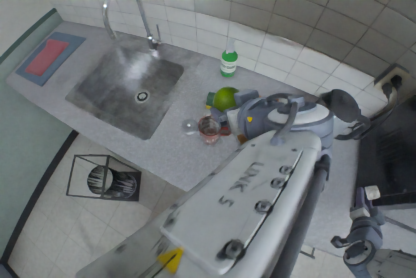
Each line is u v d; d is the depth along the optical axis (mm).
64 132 1468
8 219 1090
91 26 948
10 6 671
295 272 1175
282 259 56
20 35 808
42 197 1379
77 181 1453
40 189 1373
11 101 918
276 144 118
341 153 621
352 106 446
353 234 298
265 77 763
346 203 547
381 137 515
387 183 422
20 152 1096
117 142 639
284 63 662
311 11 445
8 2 649
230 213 74
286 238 69
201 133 558
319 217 532
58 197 1387
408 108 422
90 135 650
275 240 59
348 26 424
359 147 631
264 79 758
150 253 63
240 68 783
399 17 322
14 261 1117
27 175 1207
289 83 739
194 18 655
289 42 573
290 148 110
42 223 1285
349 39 455
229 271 51
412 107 406
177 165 606
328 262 1189
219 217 73
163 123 670
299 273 1170
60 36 919
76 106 703
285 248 59
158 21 740
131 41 864
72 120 678
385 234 493
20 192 1171
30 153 1187
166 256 60
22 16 765
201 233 67
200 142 640
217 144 637
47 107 708
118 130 659
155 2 649
